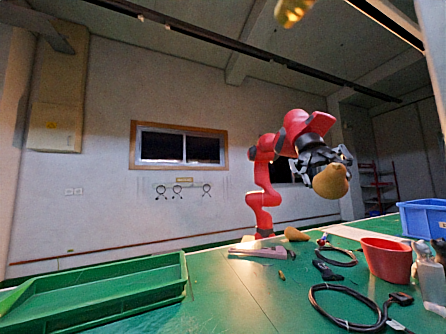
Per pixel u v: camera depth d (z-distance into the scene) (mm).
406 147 3801
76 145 1775
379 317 284
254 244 675
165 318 309
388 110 4087
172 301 344
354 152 3517
